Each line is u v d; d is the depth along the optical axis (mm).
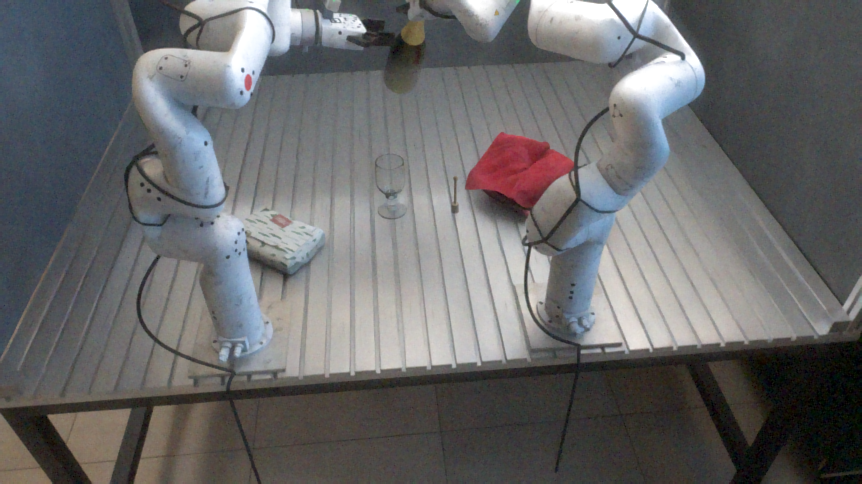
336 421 2187
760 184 1740
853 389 1737
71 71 1740
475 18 1154
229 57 995
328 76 2268
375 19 1514
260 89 2225
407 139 1963
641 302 1457
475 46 2276
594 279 1316
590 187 1077
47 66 1615
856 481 1969
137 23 2114
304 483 2021
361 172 1836
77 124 1756
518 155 1726
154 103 997
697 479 2025
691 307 1445
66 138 1689
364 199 1743
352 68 2286
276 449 2110
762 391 2270
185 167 1044
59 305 1457
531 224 1197
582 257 1260
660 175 1820
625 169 1050
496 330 1413
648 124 953
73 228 1658
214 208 1117
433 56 2285
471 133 2009
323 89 2198
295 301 1464
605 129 2024
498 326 1416
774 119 1659
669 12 2210
